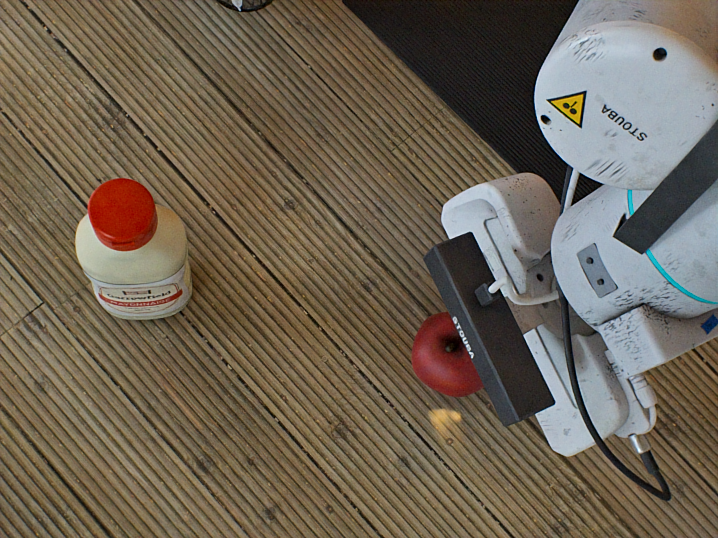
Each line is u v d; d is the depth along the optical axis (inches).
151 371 29.25
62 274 29.72
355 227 31.34
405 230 31.53
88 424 28.59
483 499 29.43
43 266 29.72
